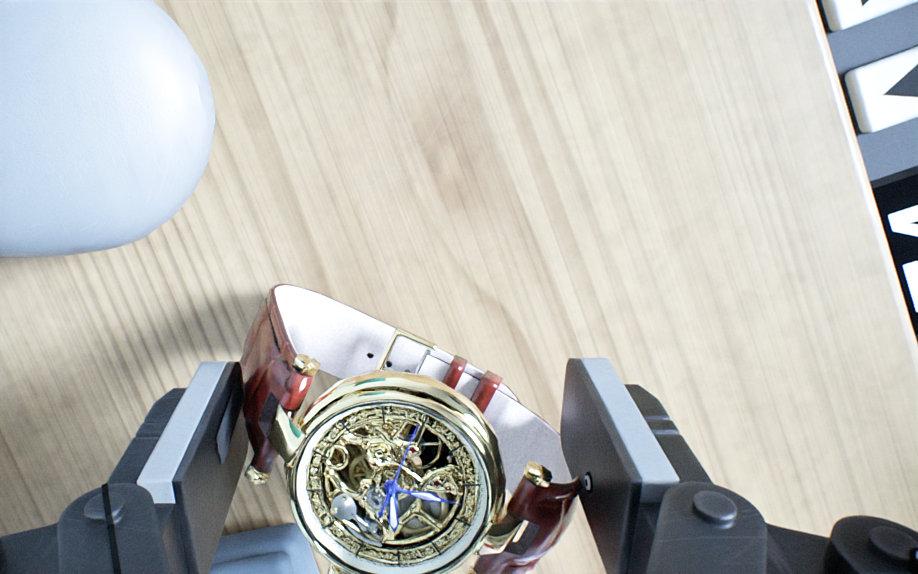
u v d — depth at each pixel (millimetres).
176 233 166
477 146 152
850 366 148
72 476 184
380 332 160
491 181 153
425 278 159
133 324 173
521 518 109
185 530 98
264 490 175
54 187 133
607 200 149
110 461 181
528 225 153
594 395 111
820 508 154
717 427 155
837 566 79
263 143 159
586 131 147
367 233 159
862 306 145
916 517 151
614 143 147
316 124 156
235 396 124
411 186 156
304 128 157
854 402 149
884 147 163
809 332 148
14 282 176
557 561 166
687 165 146
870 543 78
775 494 155
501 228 154
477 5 146
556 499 112
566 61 146
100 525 85
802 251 145
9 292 177
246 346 143
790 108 140
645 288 152
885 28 159
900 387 147
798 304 147
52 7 126
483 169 152
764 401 152
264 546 164
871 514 153
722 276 149
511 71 148
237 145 160
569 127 148
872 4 155
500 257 155
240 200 162
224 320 169
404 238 158
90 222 138
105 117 130
